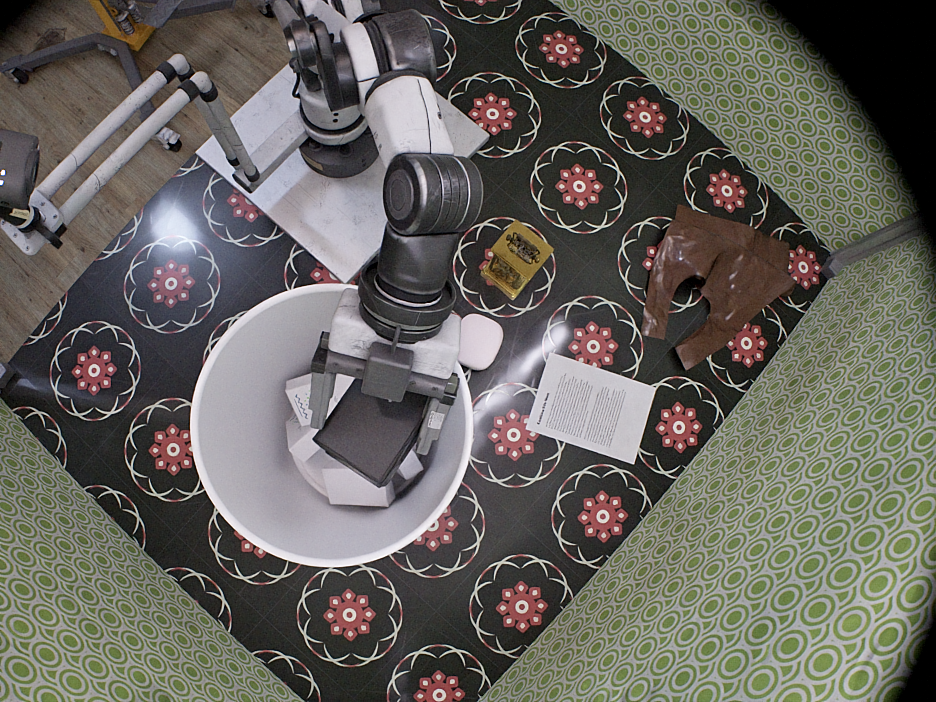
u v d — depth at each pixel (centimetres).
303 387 72.0
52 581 62.8
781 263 88.1
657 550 76.3
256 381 65.8
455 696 86.6
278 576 87.4
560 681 71.2
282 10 33.4
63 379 88.8
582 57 90.9
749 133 83.9
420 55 28.2
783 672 41.7
